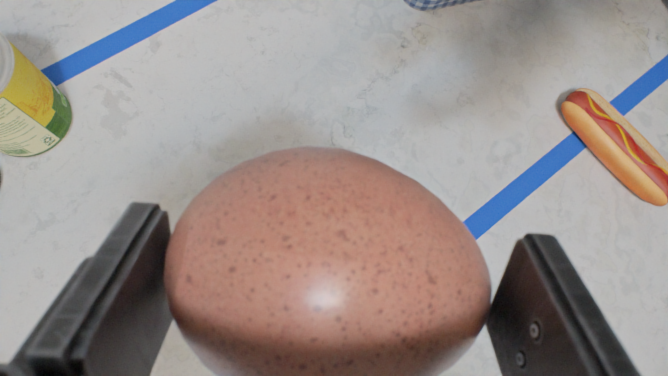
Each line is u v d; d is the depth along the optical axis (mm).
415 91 473
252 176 88
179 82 440
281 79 455
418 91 473
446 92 477
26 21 433
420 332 83
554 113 489
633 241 465
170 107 432
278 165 89
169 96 435
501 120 478
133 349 85
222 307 78
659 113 508
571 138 485
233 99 443
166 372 377
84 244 392
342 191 84
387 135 456
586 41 518
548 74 500
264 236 78
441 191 450
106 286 76
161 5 457
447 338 89
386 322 79
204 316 80
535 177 468
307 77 460
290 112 448
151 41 446
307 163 89
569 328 77
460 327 91
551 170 472
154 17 452
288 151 96
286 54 463
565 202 466
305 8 478
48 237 390
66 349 65
